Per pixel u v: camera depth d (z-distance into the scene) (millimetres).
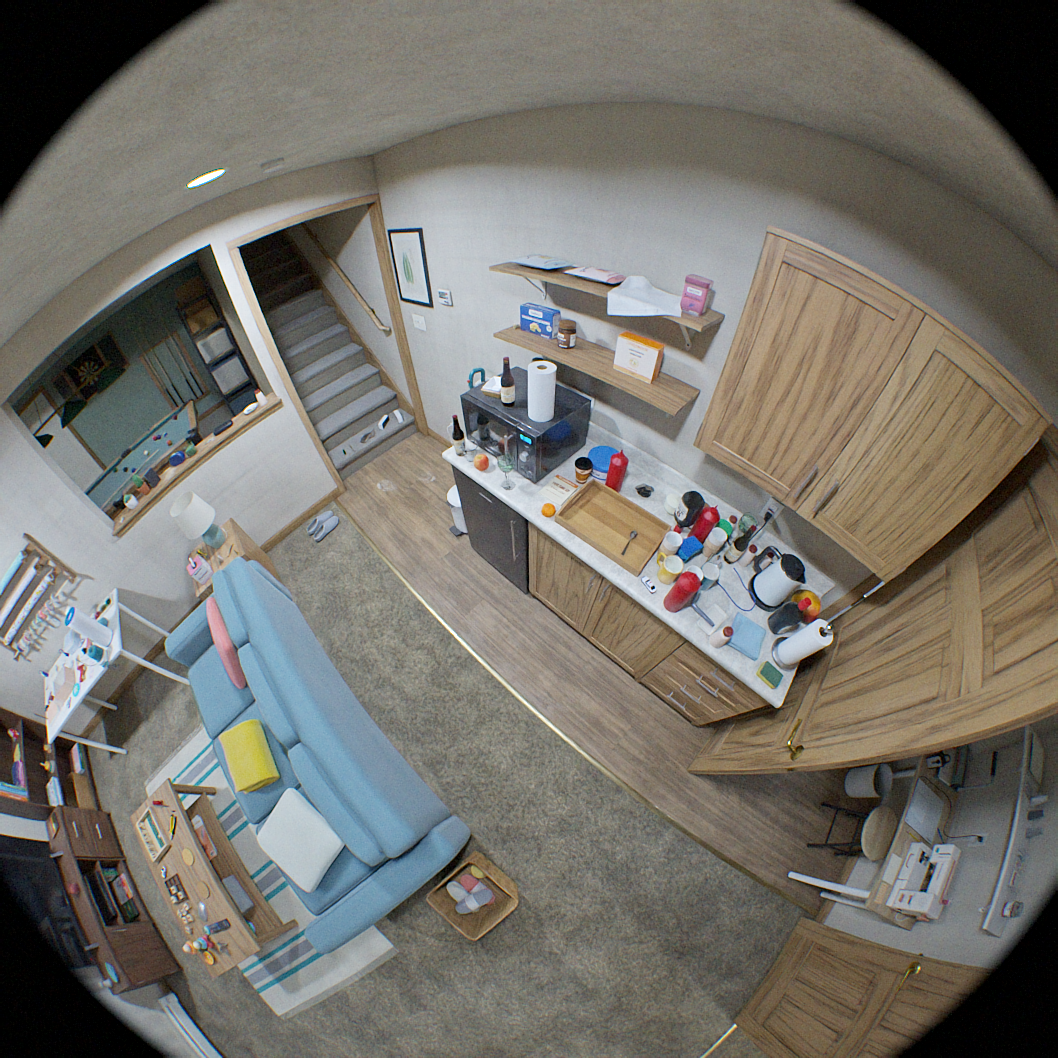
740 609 1254
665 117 537
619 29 172
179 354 2973
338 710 1324
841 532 812
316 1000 704
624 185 805
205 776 1442
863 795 1270
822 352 592
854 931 656
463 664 2034
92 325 1491
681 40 168
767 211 599
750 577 1335
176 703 1689
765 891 1155
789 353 658
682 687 1565
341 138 718
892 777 1199
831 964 545
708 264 847
